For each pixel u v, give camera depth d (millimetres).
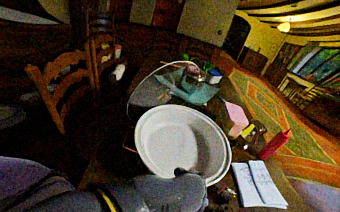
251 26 4999
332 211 1251
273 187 427
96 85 874
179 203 118
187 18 1901
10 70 786
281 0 2426
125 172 382
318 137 2544
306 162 1738
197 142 502
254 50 5470
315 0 2238
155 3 1844
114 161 399
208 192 391
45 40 949
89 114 832
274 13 3232
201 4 1753
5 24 736
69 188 185
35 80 369
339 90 3246
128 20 2036
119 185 101
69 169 920
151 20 2027
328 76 3652
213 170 385
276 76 4945
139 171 398
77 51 589
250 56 5300
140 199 99
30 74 355
